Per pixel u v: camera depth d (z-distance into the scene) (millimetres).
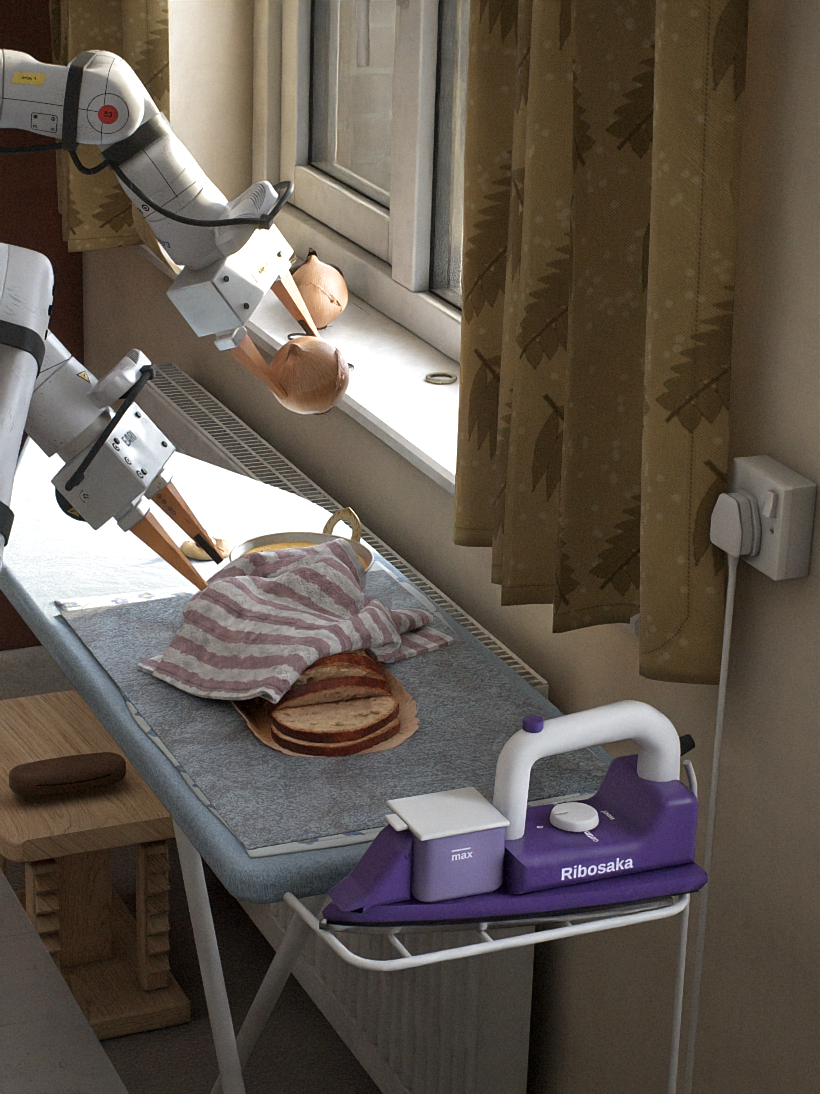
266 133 3701
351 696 2219
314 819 2046
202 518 2693
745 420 2274
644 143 2264
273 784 2102
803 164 2138
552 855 1932
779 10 2145
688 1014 2507
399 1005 2957
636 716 1956
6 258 1813
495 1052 2777
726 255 2164
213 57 3689
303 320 2500
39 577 2522
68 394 2131
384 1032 3006
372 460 3094
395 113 3313
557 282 2348
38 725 3565
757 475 2199
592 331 2311
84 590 2494
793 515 2176
